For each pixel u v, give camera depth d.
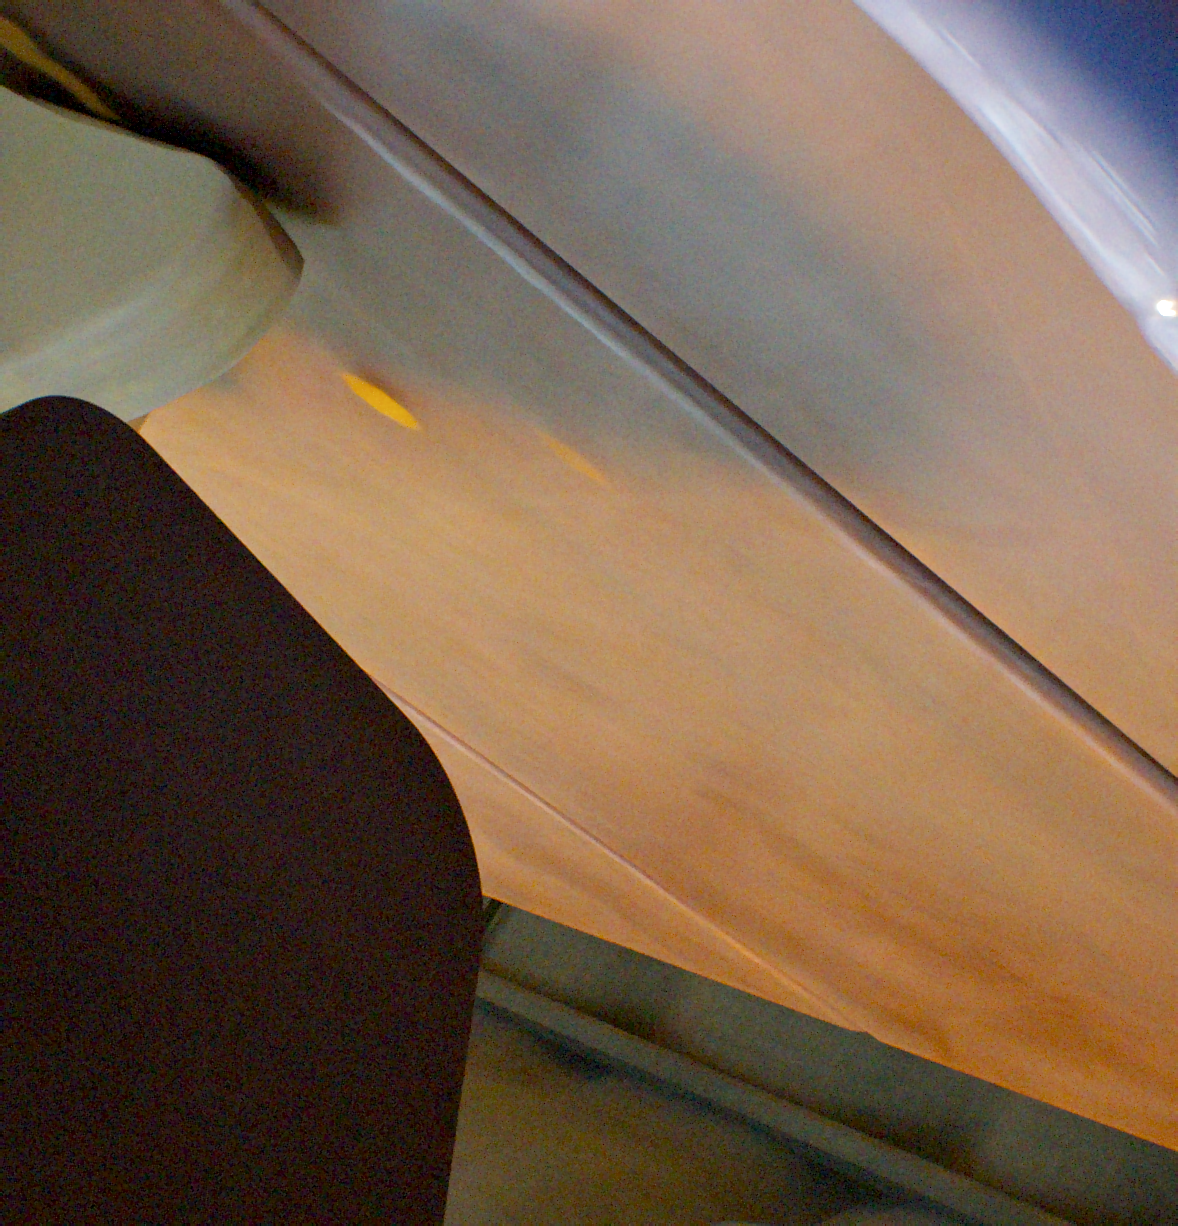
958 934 0.247
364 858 0.076
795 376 0.140
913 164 0.110
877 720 0.194
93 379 0.158
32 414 0.069
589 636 0.220
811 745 0.212
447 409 0.182
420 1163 0.074
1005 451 0.133
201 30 0.142
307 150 0.150
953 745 0.188
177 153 0.158
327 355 0.186
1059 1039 0.266
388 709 0.080
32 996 0.062
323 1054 0.072
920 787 0.204
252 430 0.220
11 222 0.160
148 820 0.068
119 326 0.155
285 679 0.075
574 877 0.349
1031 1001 0.256
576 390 0.162
